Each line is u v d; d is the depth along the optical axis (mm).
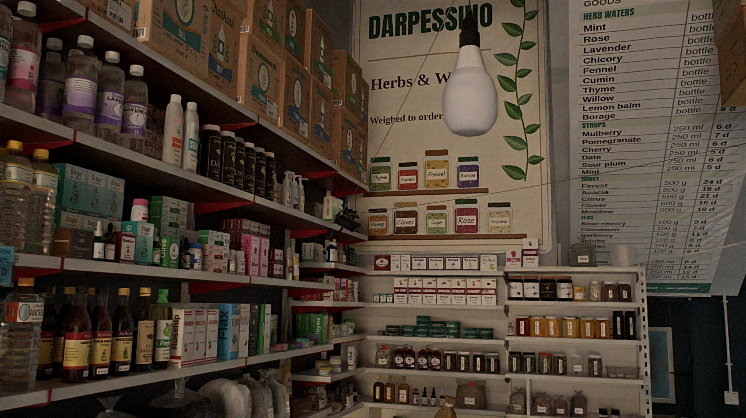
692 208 3891
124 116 1837
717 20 2642
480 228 4112
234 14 2408
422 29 4446
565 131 3583
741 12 2341
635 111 3366
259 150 2603
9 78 1439
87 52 1850
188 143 2096
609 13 2936
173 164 2016
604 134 3527
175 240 1988
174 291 2466
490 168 4157
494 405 3851
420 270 3924
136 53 1850
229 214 2891
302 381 3383
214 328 2215
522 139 4127
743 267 4295
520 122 4149
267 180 2656
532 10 4241
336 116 3542
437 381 4050
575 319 3732
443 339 3794
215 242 2255
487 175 4154
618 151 3616
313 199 3881
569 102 3398
